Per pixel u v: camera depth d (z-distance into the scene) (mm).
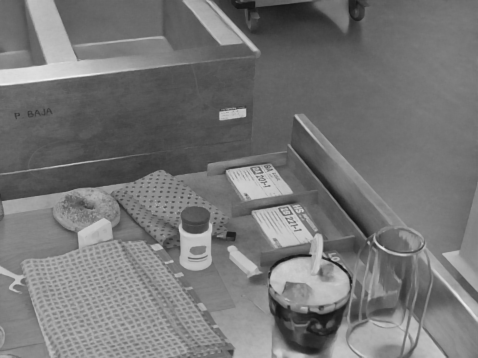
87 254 1025
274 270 829
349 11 3991
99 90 1607
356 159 2782
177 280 999
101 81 1596
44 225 1123
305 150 1204
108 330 906
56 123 1626
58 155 1672
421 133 2941
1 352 907
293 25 3932
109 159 1712
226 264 1042
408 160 2771
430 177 2671
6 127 1601
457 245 2338
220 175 1237
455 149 2833
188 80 1647
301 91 3270
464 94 3223
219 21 1830
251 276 1011
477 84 3304
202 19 1844
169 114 1684
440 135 2925
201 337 906
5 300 984
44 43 1728
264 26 3925
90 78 1586
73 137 1656
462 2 4190
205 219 987
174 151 1743
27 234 1105
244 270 1023
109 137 1679
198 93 1672
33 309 968
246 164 1240
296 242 1065
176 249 1070
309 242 1064
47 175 1694
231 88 1686
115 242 1048
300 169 1204
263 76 3405
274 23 3960
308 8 4144
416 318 944
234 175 1217
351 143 2882
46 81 1565
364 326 935
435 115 3065
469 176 2673
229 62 1647
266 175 1216
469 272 2222
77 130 1648
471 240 2200
